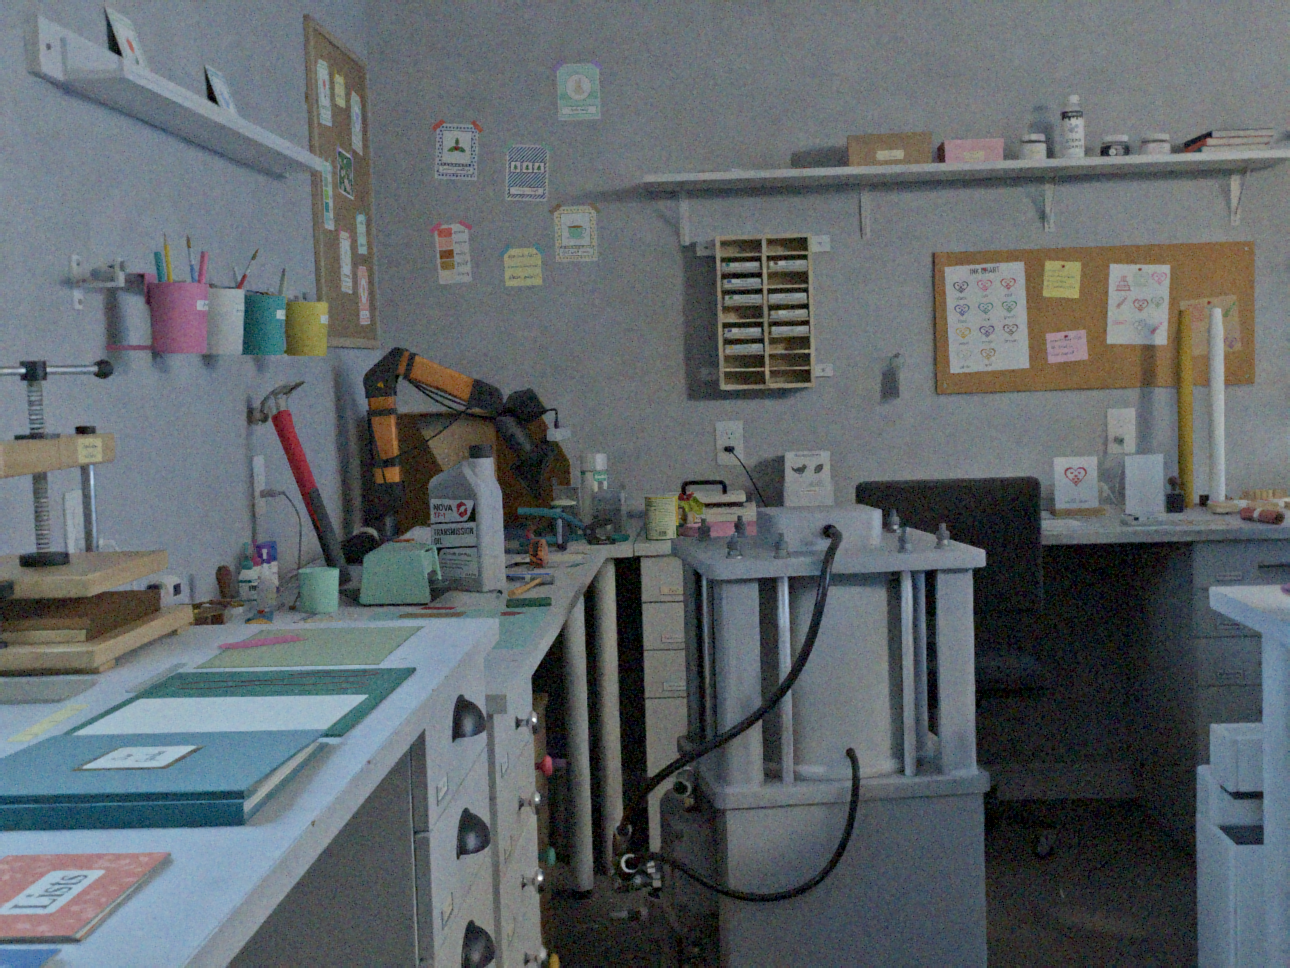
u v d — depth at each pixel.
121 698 1.560
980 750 4.387
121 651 1.757
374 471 4.087
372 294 4.253
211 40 3.000
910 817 2.646
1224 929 2.642
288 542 3.417
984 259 4.284
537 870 2.263
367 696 1.514
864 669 2.660
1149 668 4.133
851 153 4.111
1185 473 4.155
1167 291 4.268
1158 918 3.431
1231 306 4.264
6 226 2.121
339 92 3.941
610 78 4.306
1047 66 4.255
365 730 1.383
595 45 4.302
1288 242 4.259
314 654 1.767
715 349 4.343
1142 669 4.204
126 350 2.446
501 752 2.114
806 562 2.592
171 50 2.779
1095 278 4.275
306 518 3.567
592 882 3.672
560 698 4.427
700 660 2.984
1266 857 2.431
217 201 3.005
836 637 2.649
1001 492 3.617
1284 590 2.239
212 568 2.914
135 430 2.557
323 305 3.168
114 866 1.000
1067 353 4.291
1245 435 4.298
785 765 2.643
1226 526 3.716
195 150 2.889
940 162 4.195
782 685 2.575
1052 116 4.263
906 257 4.305
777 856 2.621
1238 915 2.606
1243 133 4.043
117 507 2.473
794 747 2.672
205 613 2.465
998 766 4.379
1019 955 3.243
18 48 2.174
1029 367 4.299
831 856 2.632
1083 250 4.271
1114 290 4.274
